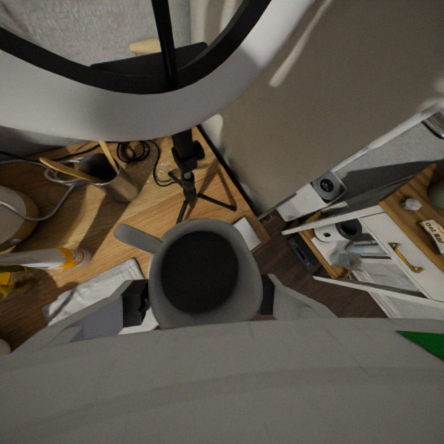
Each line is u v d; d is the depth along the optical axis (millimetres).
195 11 286
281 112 233
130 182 321
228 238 101
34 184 336
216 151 479
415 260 648
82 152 362
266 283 93
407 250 650
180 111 109
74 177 352
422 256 624
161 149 405
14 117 71
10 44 65
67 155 344
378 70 145
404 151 781
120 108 89
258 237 381
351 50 152
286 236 1339
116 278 315
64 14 238
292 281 1252
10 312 286
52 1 228
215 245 176
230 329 51
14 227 279
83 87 78
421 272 656
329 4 152
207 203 392
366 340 50
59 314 291
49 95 71
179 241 165
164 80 101
